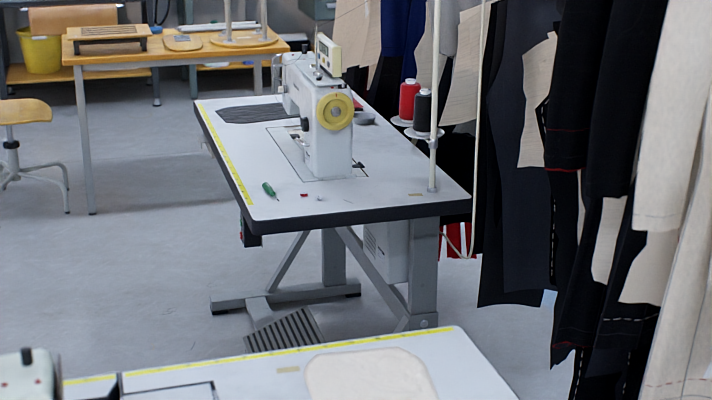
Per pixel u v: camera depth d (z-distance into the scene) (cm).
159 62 429.4
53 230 427.4
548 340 336.0
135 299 364.8
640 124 186.9
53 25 575.1
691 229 175.9
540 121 238.7
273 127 306.5
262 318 339.7
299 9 681.2
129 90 656.9
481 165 278.5
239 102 333.9
